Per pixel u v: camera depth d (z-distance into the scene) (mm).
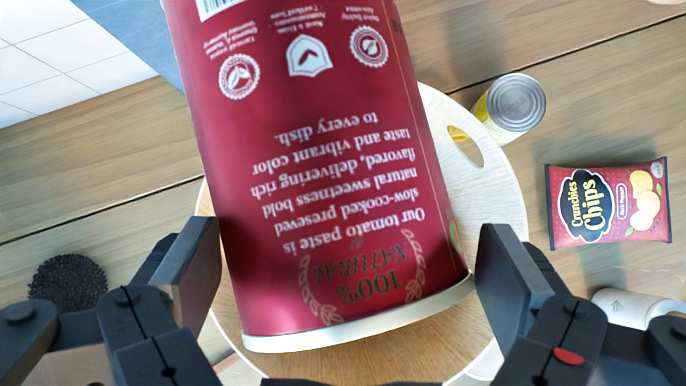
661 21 750
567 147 732
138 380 76
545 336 95
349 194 126
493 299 132
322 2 130
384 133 131
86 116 763
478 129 369
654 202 682
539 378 79
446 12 757
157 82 764
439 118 409
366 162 128
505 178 374
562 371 80
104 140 759
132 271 740
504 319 123
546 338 95
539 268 127
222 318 437
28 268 746
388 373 459
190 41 139
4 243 762
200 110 141
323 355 523
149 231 744
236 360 712
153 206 747
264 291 132
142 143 756
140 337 93
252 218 132
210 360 724
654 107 733
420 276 129
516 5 754
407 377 432
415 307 126
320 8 129
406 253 128
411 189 132
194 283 123
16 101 699
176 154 753
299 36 128
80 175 756
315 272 125
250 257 134
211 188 146
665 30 742
